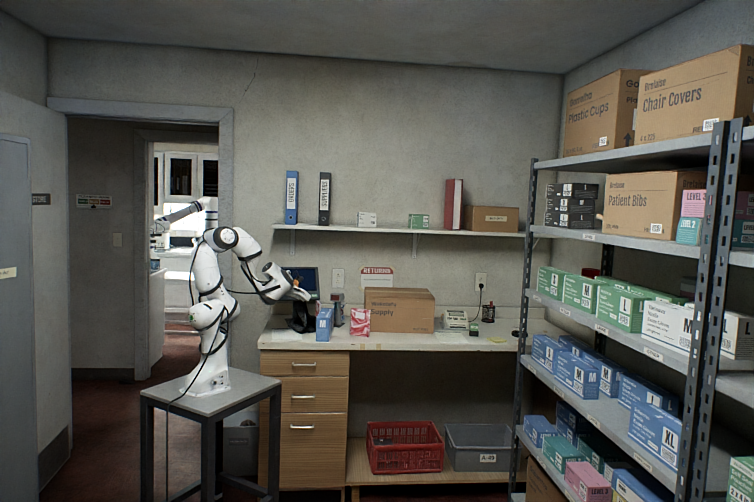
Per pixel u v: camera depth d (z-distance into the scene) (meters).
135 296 4.255
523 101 3.123
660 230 1.628
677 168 2.063
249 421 2.980
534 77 3.116
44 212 2.643
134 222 4.195
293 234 3.046
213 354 2.201
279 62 2.947
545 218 2.410
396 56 2.898
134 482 2.816
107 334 4.278
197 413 2.010
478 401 3.288
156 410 3.751
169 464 3.017
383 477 2.735
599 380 1.997
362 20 2.338
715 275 1.284
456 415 3.281
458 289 3.198
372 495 2.788
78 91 2.848
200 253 2.203
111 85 2.863
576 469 2.031
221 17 2.377
